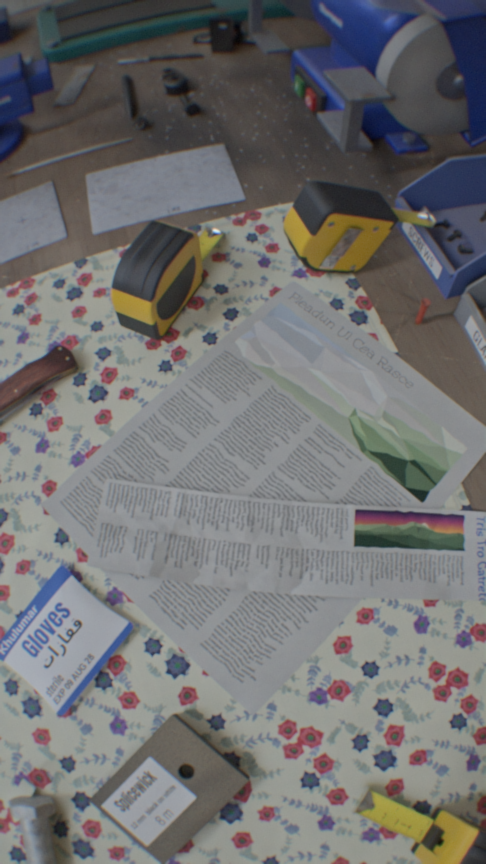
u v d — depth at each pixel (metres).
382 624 0.401
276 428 0.446
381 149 0.560
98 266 0.496
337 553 0.415
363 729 0.377
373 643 0.397
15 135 0.553
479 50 0.374
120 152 0.553
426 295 0.492
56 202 0.524
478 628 0.400
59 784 0.359
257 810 0.358
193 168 0.539
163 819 0.338
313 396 0.455
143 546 0.414
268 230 0.511
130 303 0.425
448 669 0.391
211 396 0.453
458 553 0.417
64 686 0.373
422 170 0.550
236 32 0.622
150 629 0.397
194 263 0.452
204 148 0.551
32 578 0.405
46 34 0.627
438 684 0.388
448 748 0.373
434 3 0.342
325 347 0.470
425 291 0.494
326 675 0.389
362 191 0.440
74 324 0.475
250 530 0.420
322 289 0.490
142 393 0.454
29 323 0.476
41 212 0.520
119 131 0.567
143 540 0.415
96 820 0.350
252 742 0.374
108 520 0.420
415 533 0.421
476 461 0.440
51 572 0.407
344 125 0.464
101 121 0.575
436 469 0.438
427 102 0.443
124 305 0.430
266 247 0.504
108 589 0.405
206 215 0.518
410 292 0.493
